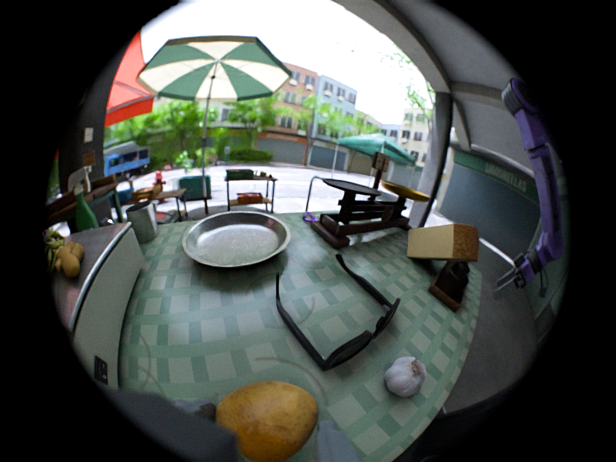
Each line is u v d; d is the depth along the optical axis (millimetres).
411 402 71
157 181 2065
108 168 3337
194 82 1174
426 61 792
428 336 154
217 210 2322
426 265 334
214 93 1651
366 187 404
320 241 376
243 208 2542
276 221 370
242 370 108
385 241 429
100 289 54
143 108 944
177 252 244
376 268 305
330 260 312
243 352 128
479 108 1118
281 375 112
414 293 241
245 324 161
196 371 88
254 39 519
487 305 932
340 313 198
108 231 103
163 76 646
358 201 429
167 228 309
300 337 146
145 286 151
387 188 477
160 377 59
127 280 116
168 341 102
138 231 216
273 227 370
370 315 197
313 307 204
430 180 2123
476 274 306
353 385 105
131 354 56
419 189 2354
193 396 61
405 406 69
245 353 127
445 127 1571
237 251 287
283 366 122
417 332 164
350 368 125
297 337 152
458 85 946
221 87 1556
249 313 177
